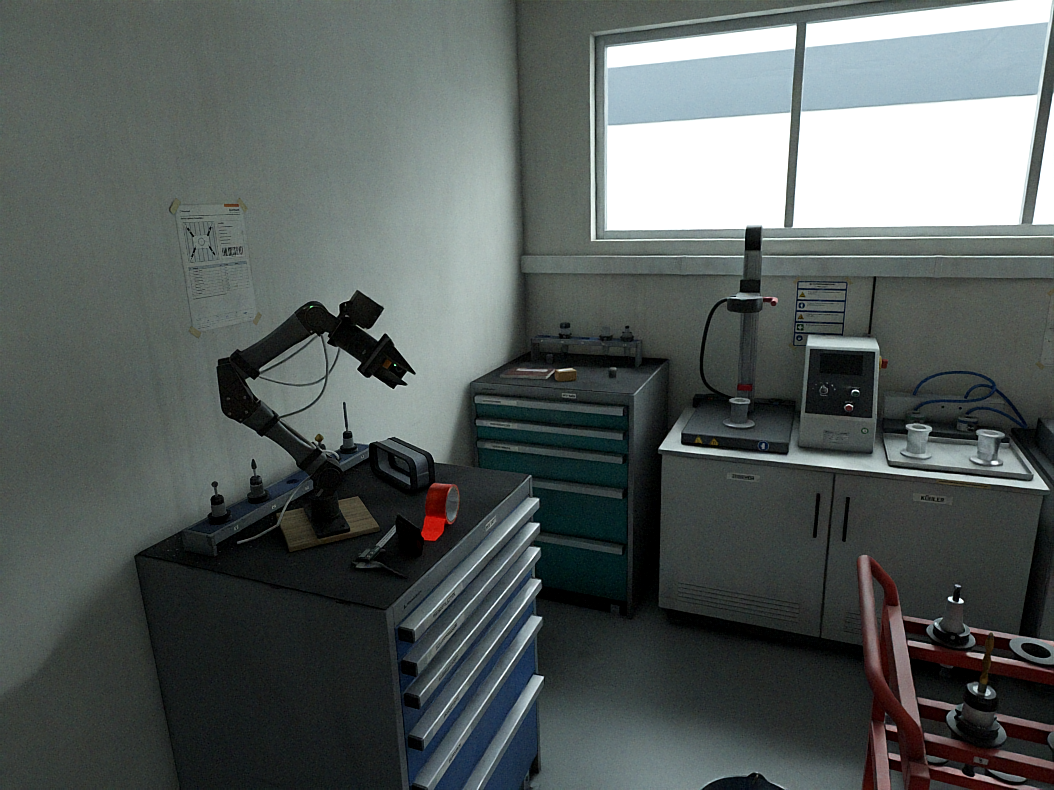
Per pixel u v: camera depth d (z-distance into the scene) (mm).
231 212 1736
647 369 3096
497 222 3148
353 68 2134
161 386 1588
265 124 1820
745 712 2413
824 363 2679
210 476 1738
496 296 3195
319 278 2060
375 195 2285
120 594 1531
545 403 2826
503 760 1898
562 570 3038
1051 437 2459
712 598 2766
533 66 3200
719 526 2679
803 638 2716
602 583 2978
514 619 1805
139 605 1577
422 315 2611
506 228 3241
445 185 2697
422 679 1420
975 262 2697
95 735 1500
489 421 2949
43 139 1311
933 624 1410
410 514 1705
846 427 2581
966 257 2704
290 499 1678
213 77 1658
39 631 1372
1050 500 2328
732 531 2664
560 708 2459
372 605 1319
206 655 1539
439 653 1501
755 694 2499
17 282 1287
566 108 3191
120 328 1484
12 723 1337
